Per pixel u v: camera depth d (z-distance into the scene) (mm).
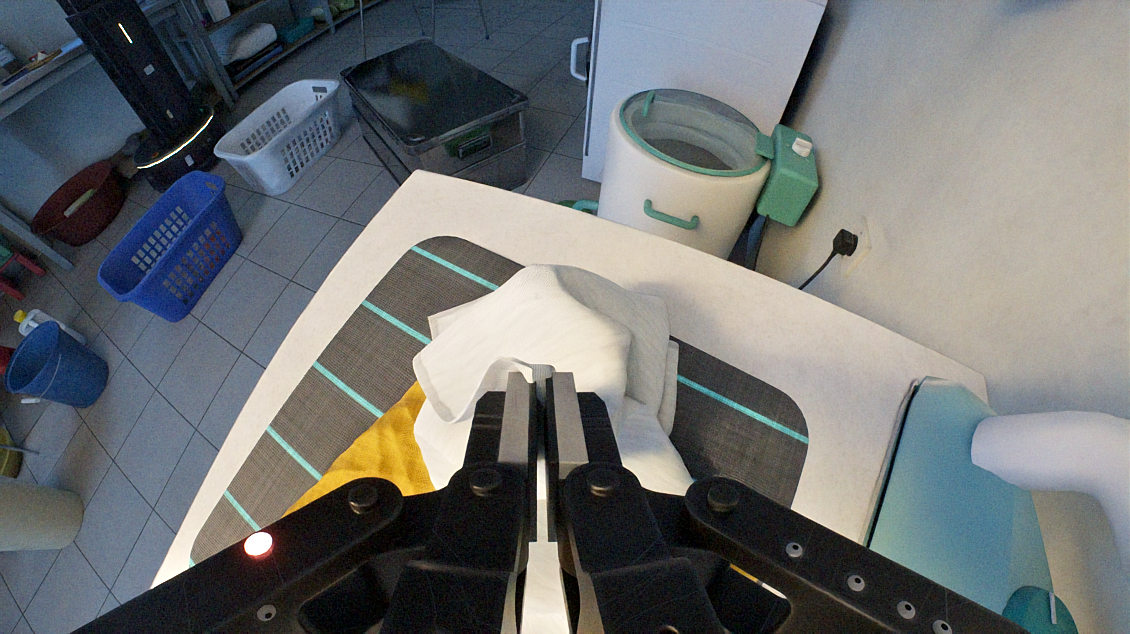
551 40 2178
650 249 261
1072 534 115
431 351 160
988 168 247
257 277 1219
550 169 1487
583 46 2136
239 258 1265
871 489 179
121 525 739
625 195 832
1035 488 98
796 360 222
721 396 209
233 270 1236
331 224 1342
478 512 54
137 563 695
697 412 204
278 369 210
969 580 96
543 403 94
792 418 202
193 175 1158
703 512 54
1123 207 123
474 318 159
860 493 179
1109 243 130
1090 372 131
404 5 2740
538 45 2129
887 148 459
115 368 999
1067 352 149
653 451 177
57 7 982
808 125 888
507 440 73
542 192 1420
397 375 211
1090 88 144
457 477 61
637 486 60
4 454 767
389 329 225
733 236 861
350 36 2391
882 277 426
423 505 61
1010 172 219
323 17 2393
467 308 227
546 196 1410
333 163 1530
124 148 1464
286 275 1224
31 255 1258
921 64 371
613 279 248
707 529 52
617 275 249
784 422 201
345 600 53
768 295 246
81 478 784
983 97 255
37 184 1197
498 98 1151
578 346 150
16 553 624
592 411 90
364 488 54
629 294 202
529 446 72
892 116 449
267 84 2055
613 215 914
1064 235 163
